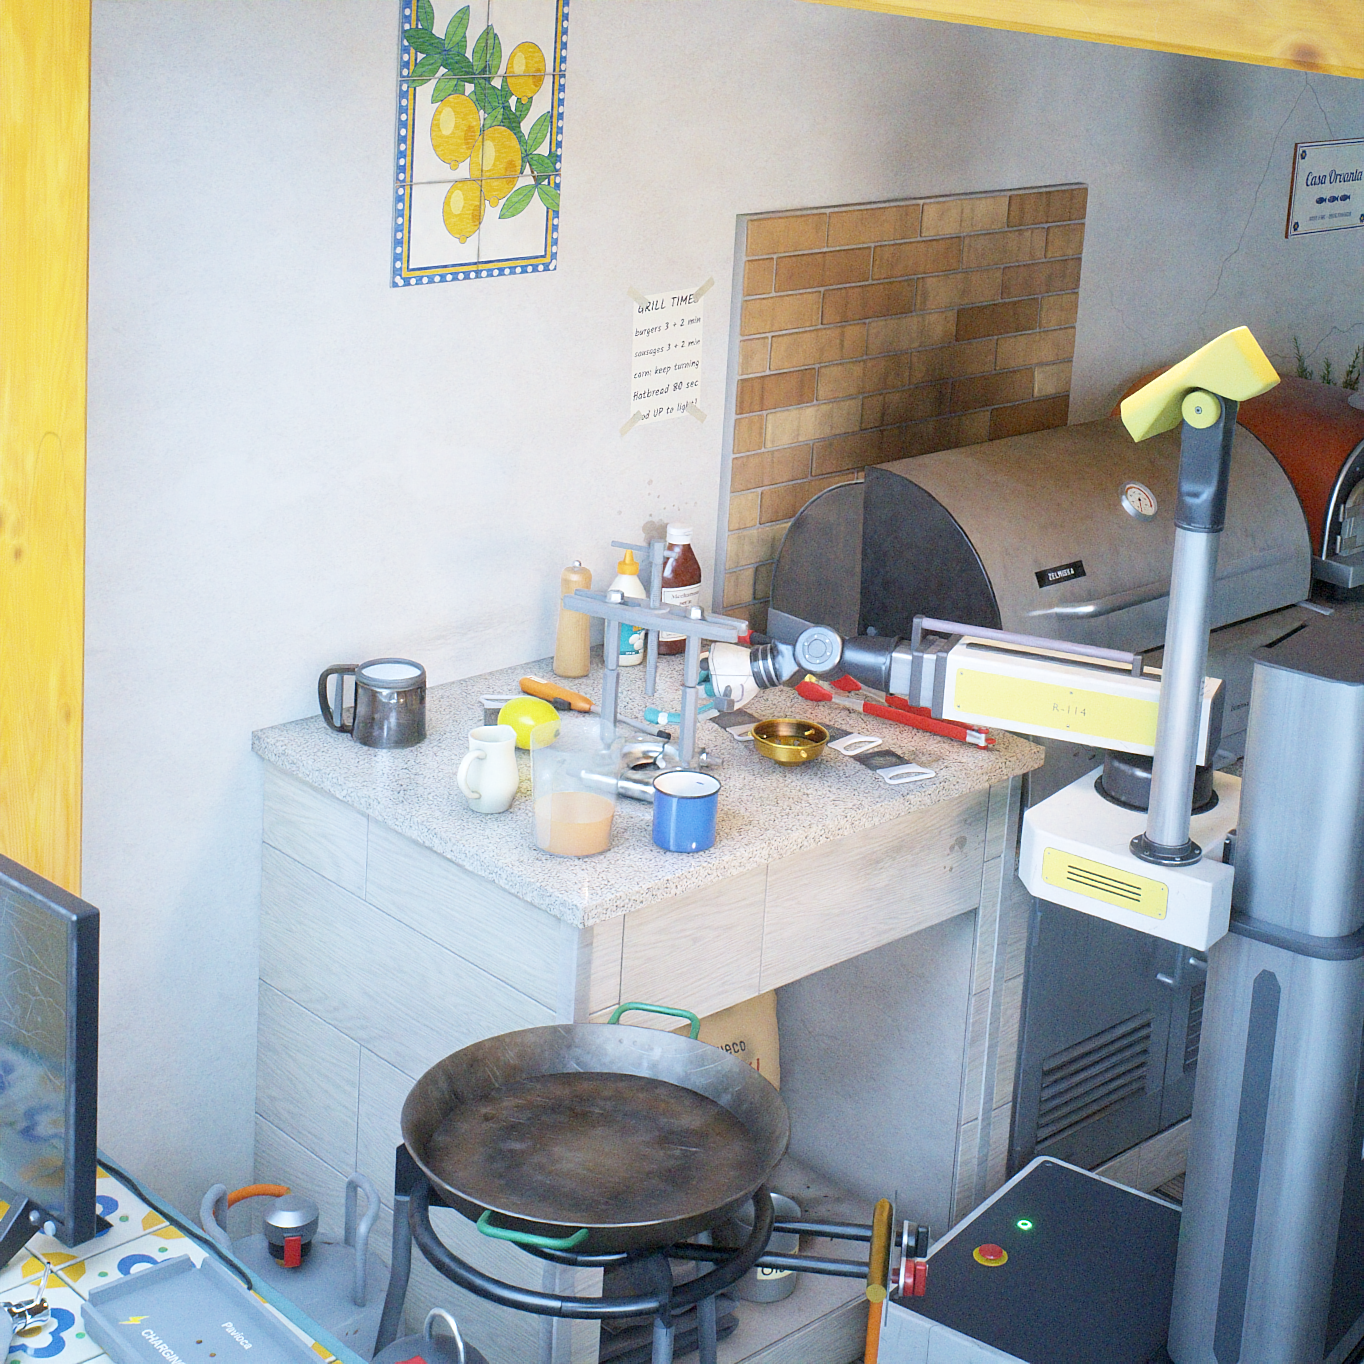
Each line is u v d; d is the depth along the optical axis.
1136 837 3.094
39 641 2.953
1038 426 4.581
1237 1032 3.076
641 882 3.065
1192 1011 4.085
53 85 2.833
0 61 2.782
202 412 3.318
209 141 3.249
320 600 3.516
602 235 3.768
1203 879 2.999
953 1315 3.302
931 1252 3.446
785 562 4.009
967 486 3.822
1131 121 4.660
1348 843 3.009
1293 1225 3.074
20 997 2.294
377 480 3.548
